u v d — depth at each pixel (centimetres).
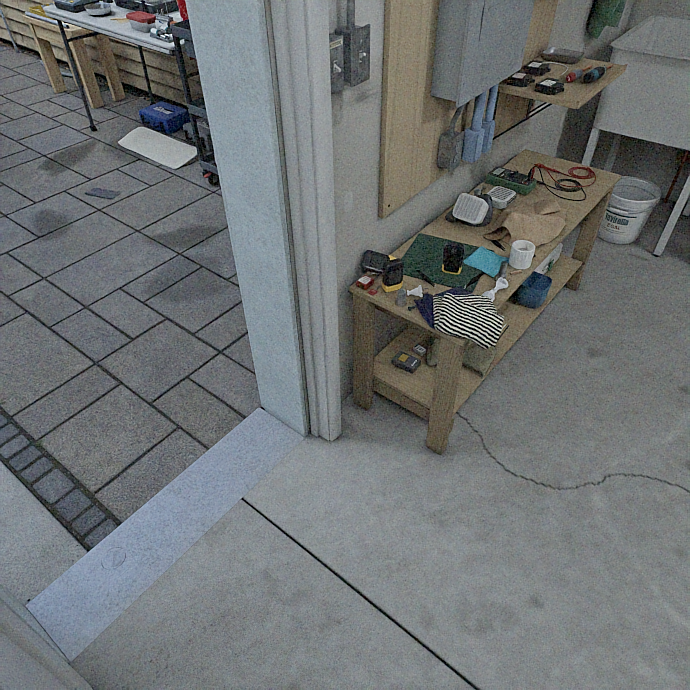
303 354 172.4
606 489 181.2
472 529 171.7
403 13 136.9
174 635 151.4
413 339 210.4
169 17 315.5
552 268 241.2
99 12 323.0
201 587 160.4
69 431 201.9
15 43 534.8
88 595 159.1
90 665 146.8
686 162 293.1
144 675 144.8
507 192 204.5
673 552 166.0
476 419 202.5
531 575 161.4
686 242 281.4
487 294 162.8
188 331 240.2
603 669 144.1
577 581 160.0
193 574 163.2
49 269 274.3
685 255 273.4
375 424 201.6
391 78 144.2
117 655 148.3
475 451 192.4
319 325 159.3
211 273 269.9
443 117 173.7
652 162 306.3
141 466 190.5
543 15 198.0
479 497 179.6
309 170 126.6
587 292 254.3
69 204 319.3
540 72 193.9
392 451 192.9
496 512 175.7
